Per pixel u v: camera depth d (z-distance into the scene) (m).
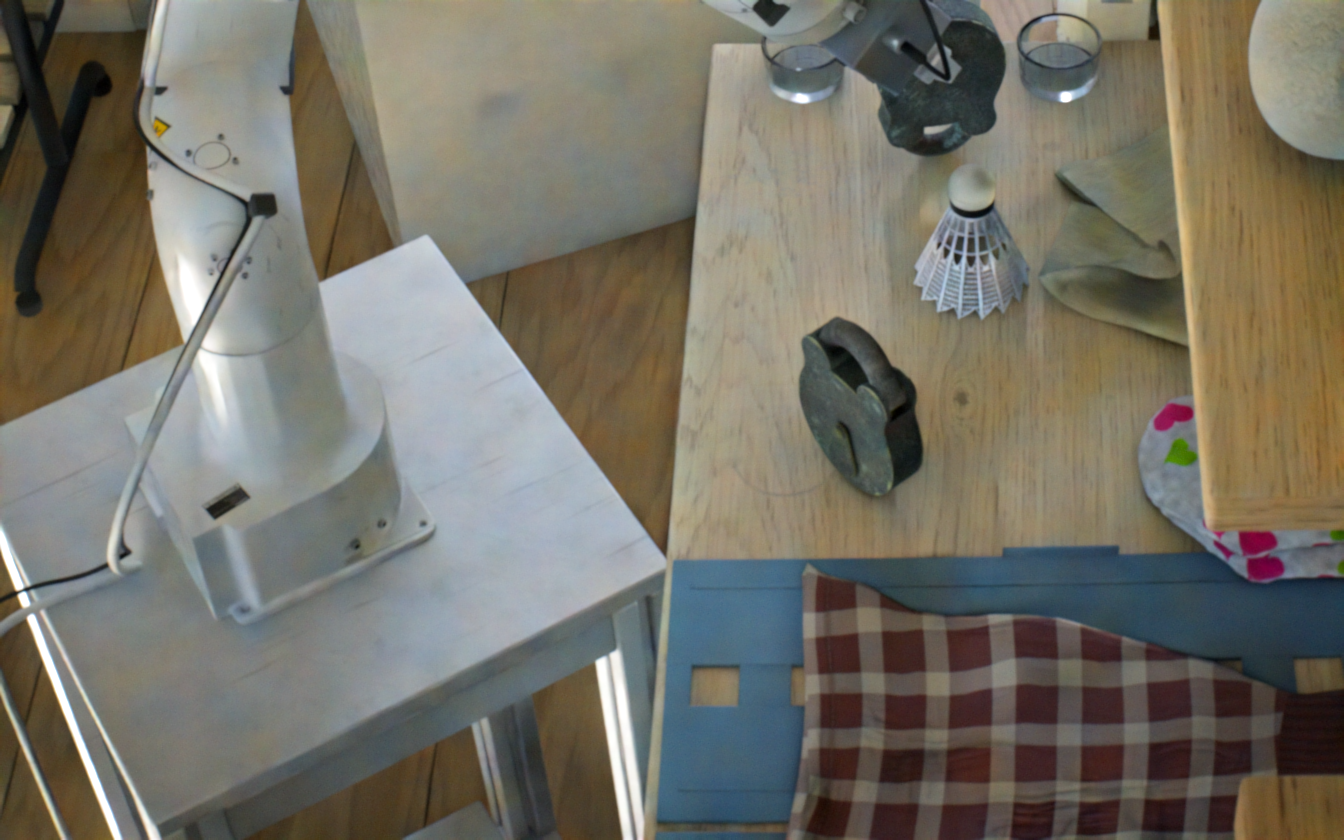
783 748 1.312
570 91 2.702
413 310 1.722
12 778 2.388
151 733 1.489
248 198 1.408
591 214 2.814
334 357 1.530
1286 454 0.823
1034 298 1.529
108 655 1.531
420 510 1.592
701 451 1.462
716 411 1.483
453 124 2.678
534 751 2.086
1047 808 1.264
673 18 2.689
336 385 1.532
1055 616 1.360
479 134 2.697
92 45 3.144
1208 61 0.958
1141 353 1.493
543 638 1.530
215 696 1.506
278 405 1.495
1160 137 1.614
